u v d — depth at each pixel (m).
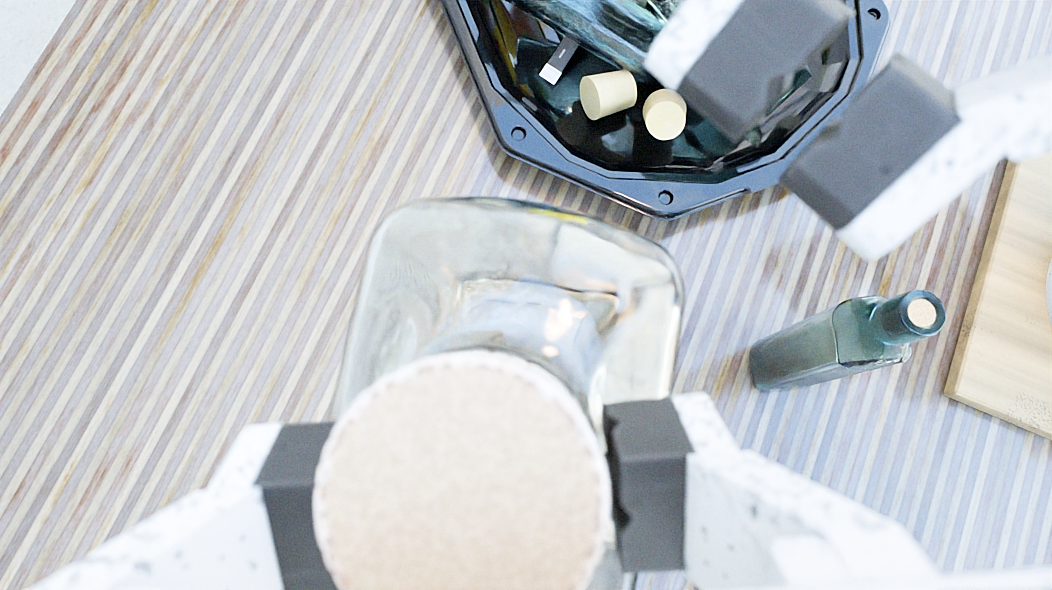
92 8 0.474
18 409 0.418
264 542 0.090
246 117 0.466
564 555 0.081
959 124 0.076
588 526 0.081
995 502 0.448
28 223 0.441
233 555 0.086
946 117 0.077
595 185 0.444
